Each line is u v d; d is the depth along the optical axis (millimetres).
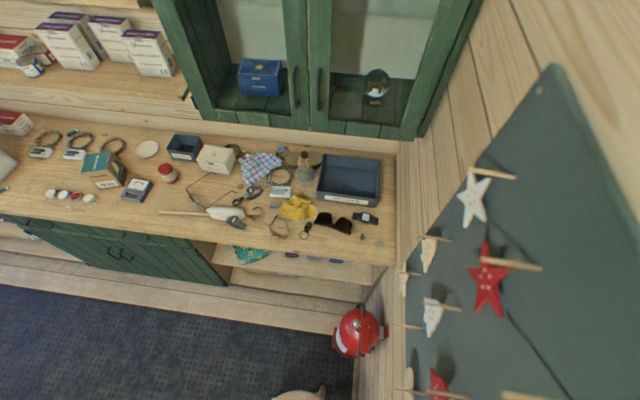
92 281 1921
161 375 1640
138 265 1657
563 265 280
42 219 1242
